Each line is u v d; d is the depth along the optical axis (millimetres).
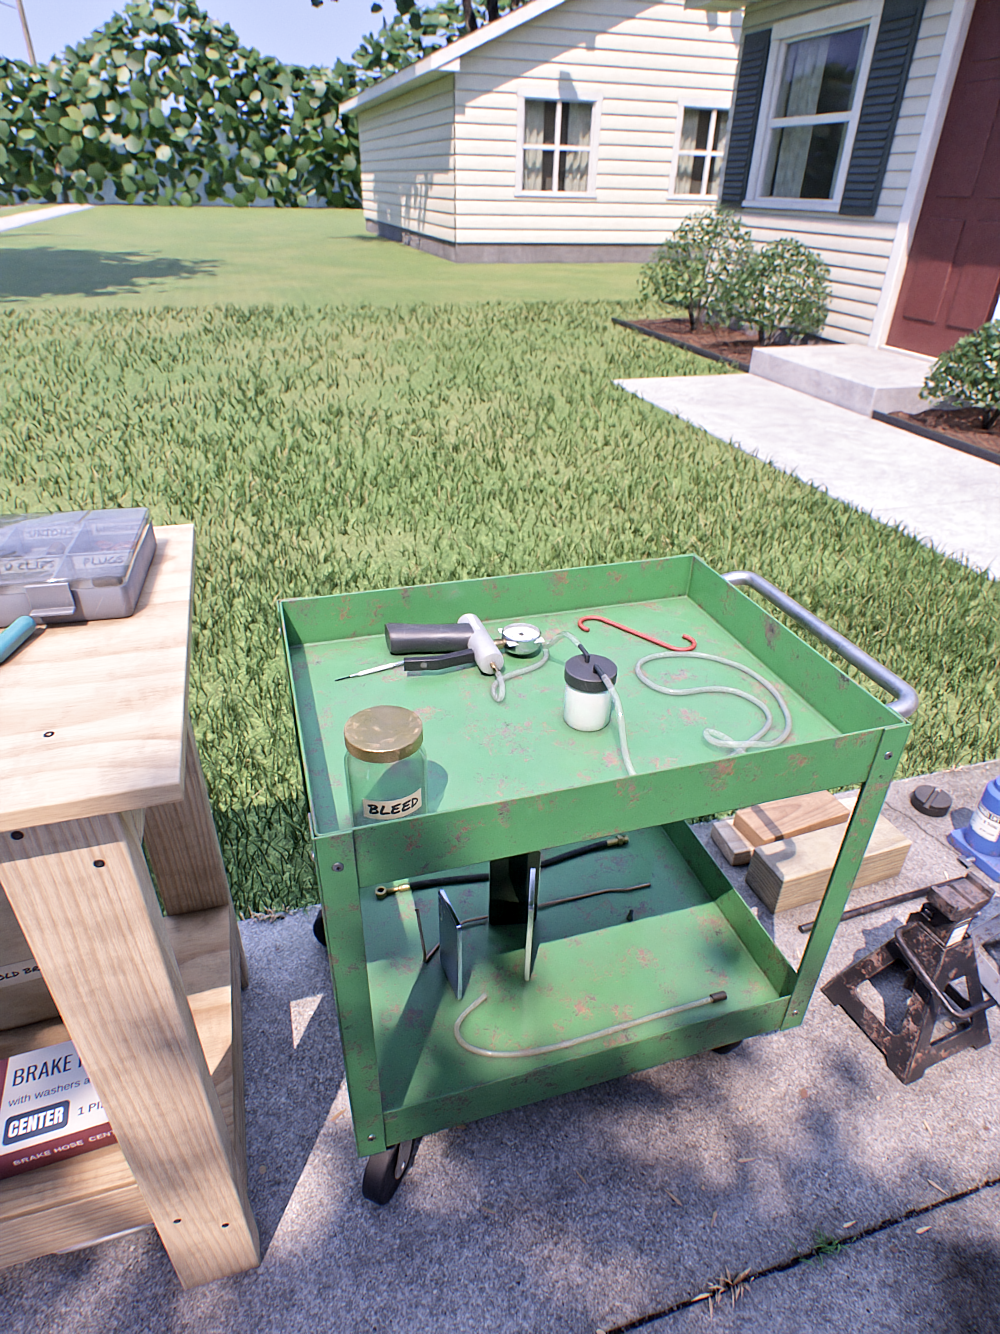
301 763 1146
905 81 5147
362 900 1277
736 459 3837
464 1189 1041
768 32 6294
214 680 2084
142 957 647
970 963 1169
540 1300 939
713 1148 1092
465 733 916
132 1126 754
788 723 948
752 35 6479
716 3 6454
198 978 1076
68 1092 894
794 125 6234
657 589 1212
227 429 4002
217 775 1699
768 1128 1117
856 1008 1252
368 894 1288
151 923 633
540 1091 995
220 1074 962
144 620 736
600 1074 1017
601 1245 989
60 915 601
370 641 1094
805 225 6231
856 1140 1106
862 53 5706
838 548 2957
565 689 922
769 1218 1019
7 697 624
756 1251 987
